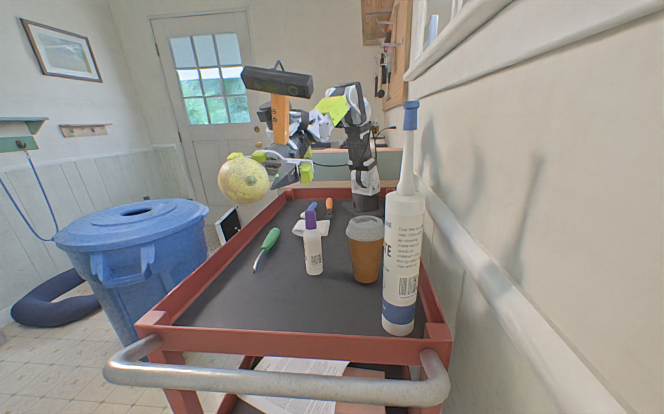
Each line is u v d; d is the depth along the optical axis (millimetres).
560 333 214
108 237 1001
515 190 283
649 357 149
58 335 1473
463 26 343
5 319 1573
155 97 2479
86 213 2037
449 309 493
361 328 387
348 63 2213
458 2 676
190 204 1330
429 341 310
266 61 2268
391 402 239
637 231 156
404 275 331
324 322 401
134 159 2458
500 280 297
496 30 299
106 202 2194
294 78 415
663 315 142
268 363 700
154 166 2691
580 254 197
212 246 2475
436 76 553
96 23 2112
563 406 189
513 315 256
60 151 1866
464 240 399
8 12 1593
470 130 406
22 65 1658
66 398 1126
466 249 380
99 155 2132
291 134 504
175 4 2171
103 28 2169
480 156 370
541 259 241
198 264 1298
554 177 225
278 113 462
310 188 1024
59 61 1844
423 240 717
